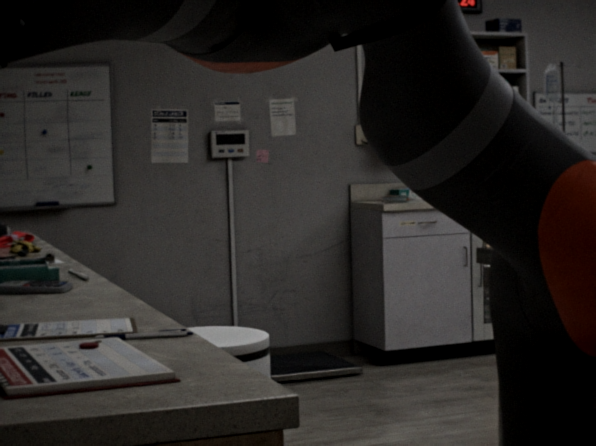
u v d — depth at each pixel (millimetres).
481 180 935
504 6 6530
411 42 879
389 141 942
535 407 1040
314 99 6151
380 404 5023
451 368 5810
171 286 5934
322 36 899
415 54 885
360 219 6112
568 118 6712
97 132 5737
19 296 2134
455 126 915
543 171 935
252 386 1212
